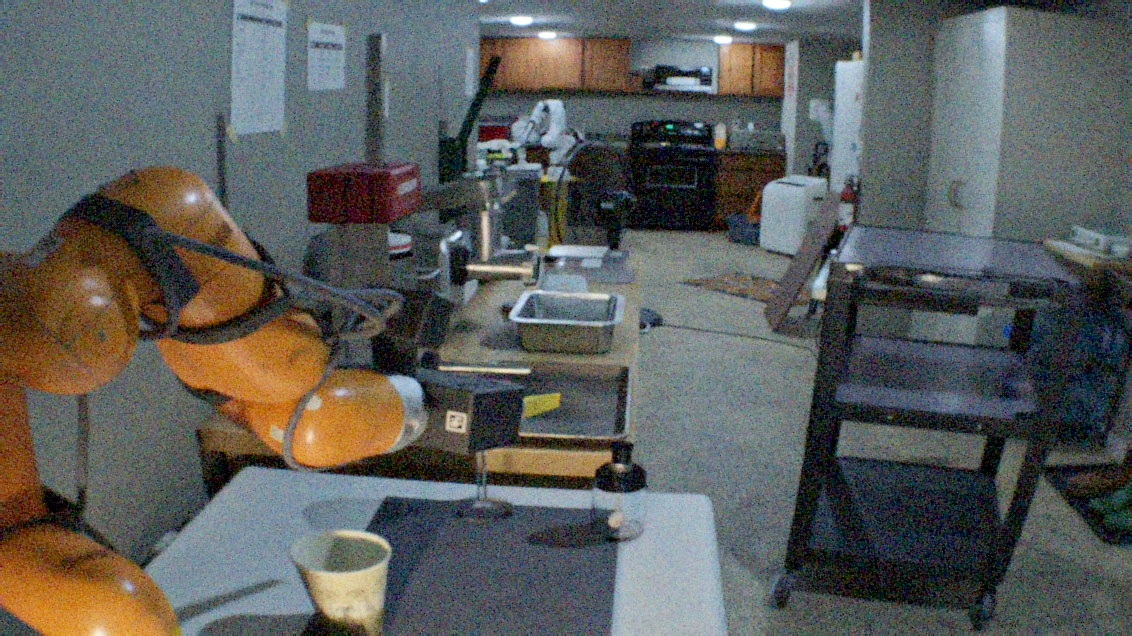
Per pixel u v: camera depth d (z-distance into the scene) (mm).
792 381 3891
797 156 7442
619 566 924
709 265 6500
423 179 2540
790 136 7589
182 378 553
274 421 566
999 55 2985
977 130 3312
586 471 1179
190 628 753
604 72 7945
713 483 2848
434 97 2587
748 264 6573
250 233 1388
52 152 826
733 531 2513
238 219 1337
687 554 950
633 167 7864
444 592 855
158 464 1100
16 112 749
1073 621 1890
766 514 2619
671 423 3384
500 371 1292
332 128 1736
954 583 2150
